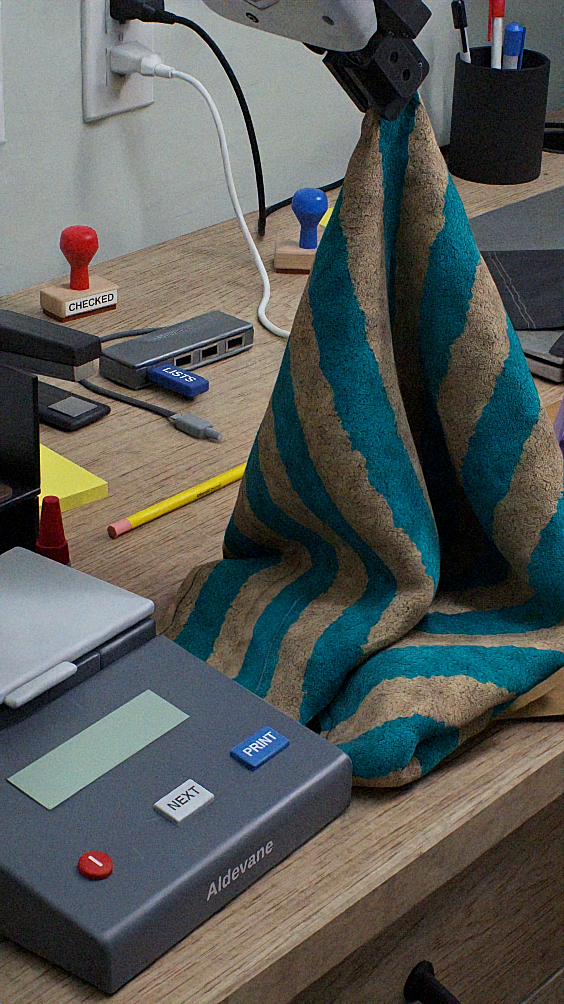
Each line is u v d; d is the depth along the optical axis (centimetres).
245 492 100.5
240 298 145.2
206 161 159.9
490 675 91.6
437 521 103.0
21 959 79.6
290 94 165.3
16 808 81.4
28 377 98.7
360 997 91.0
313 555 101.1
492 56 173.0
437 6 176.9
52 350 122.6
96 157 150.3
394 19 81.5
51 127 145.7
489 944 99.6
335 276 90.9
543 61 171.2
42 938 78.5
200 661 91.6
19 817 81.0
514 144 169.6
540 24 190.3
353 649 93.1
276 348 137.0
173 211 158.8
